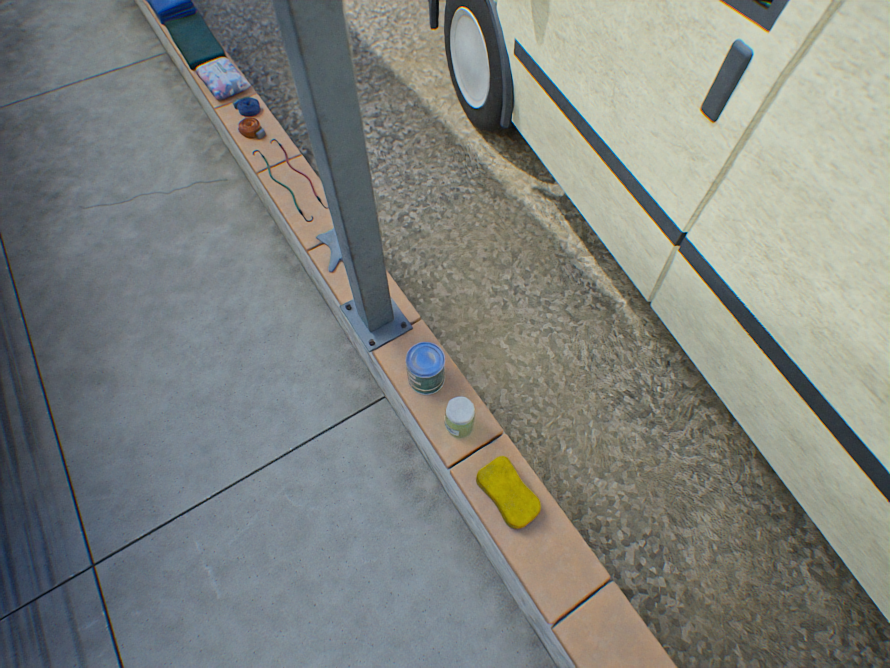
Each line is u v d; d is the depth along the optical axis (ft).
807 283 3.535
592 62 4.823
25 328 6.330
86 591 4.878
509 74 6.355
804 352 3.744
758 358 4.201
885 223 2.941
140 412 5.770
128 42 9.275
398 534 5.130
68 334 6.269
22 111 8.331
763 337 4.052
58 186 7.501
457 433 4.133
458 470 4.134
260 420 5.723
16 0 9.962
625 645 3.537
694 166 4.110
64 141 7.978
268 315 6.404
